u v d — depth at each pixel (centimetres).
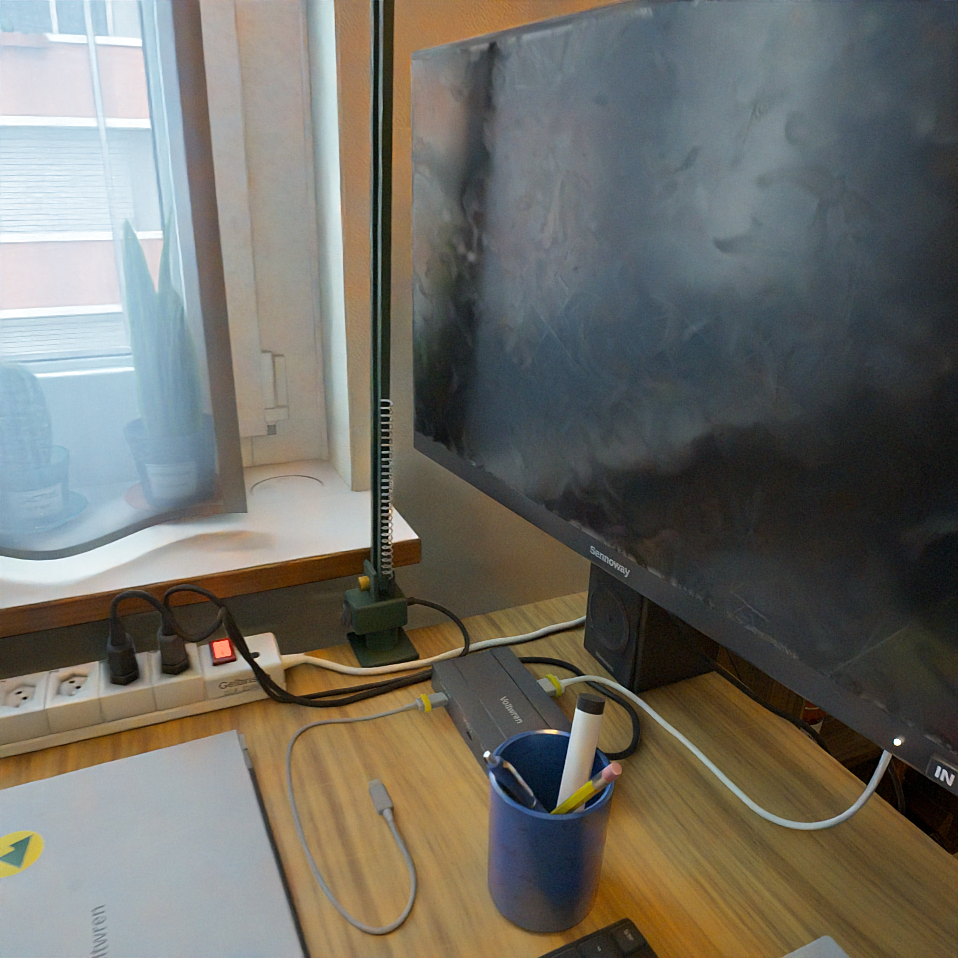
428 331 62.5
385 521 66.1
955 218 27.0
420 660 71.7
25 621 62.9
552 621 79.8
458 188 54.8
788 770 60.0
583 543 49.8
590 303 44.9
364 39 70.4
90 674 62.9
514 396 53.5
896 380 30.0
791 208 32.6
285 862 50.9
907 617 31.4
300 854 51.6
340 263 78.0
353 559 73.5
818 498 34.1
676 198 37.9
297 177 83.6
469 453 60.4
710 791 57.8
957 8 25.6
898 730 32.7
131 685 61.8
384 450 64.3
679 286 38.8
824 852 52.5
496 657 68.8
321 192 81.5
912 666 31.6
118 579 66.9
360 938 45.9
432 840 53.0
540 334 49.6
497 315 53.5
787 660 37.2
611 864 51.4
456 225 55.9
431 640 76.0
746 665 112.7
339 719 64.1
